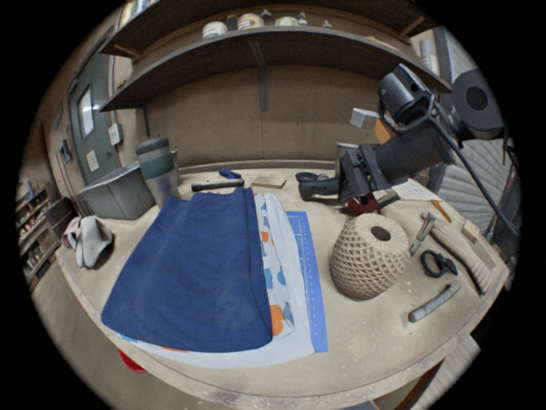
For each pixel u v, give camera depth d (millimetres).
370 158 166
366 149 170
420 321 76
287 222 233
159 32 180
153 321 71
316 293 141
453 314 53
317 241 217
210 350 66
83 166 619
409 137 103
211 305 102
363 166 180
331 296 138
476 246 106
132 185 260
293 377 69
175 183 304
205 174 559
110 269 149
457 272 88
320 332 103
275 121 492
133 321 68
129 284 113
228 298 104
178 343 64
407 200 311
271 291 125
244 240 174
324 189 279
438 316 66
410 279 128
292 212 284
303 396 52
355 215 269
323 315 118
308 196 310
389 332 83
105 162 608
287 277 149
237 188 291
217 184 400
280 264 156
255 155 574
